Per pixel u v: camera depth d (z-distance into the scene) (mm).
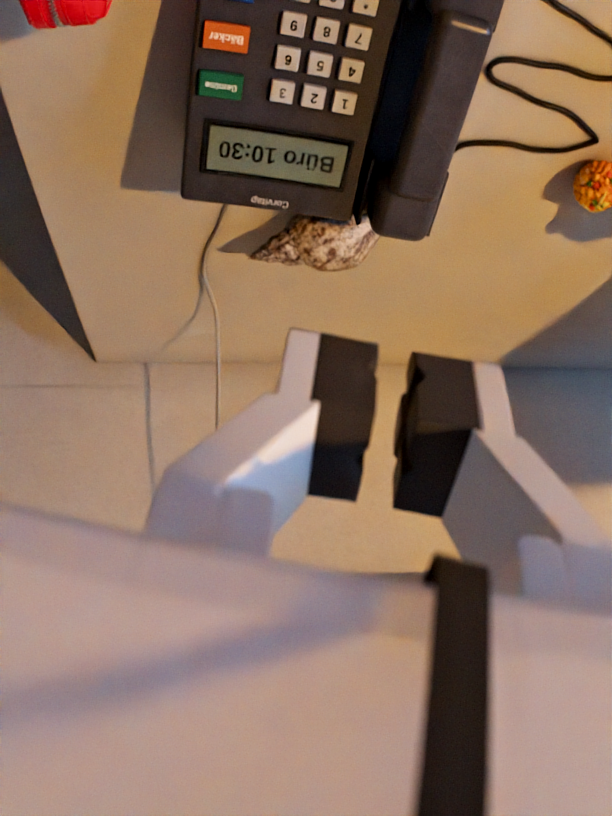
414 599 53
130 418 711
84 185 503
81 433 698
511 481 77
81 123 449
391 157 440
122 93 430
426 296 654
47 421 701
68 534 54
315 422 85
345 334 708
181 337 700
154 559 53
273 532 89
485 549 84
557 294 654
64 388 721
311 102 392
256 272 612
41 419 701
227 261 597
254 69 378
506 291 649
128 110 443
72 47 393
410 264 610
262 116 400
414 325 698
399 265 611
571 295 655
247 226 558
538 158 495
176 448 700
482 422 84
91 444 693
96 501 665
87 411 710
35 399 711
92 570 51
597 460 735
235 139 407
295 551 660
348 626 50
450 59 350
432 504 93
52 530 54
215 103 391
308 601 52
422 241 582
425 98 368
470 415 85
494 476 80
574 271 621
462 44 344
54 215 529
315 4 352
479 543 86
